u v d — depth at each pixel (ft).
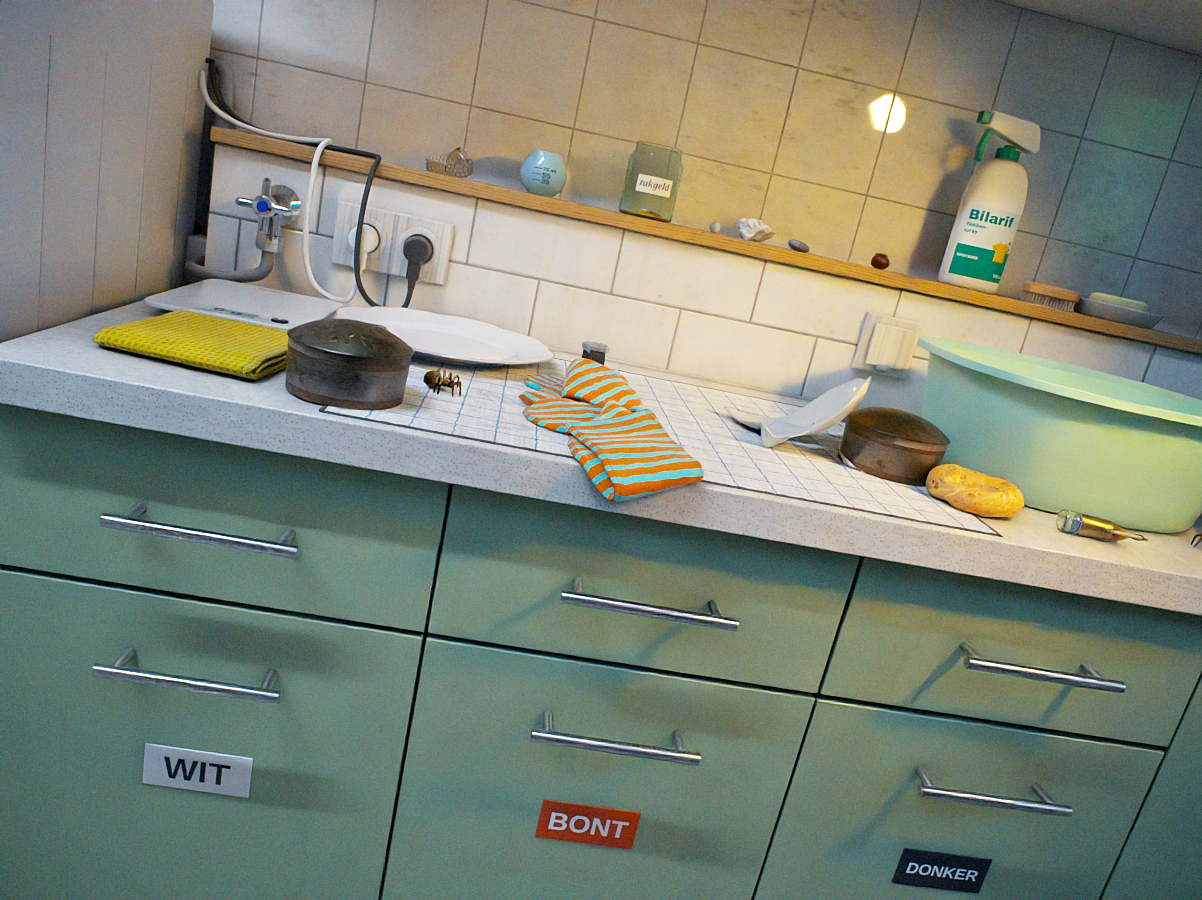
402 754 2.784
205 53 3.798
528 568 2.626
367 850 2.878
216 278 3.757
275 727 2.729
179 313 2.916
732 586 2.682
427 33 4.033
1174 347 4.182
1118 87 4.277
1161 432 2.892
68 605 2.574
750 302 4.041
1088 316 4.117
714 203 4.324
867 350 4.106
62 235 2.914
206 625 2.617
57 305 2.966
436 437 2.416
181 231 3.906
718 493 2.505
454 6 4.007
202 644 2.634
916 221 4.407
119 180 3.239
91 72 2.901
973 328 4.137
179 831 2.816
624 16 4.061
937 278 4.495
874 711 2.839
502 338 3.764
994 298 4.062
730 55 4.135
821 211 4.365
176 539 2.536
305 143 3.963
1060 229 4.459
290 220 3.803
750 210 4.343
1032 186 4.389
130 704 2.677
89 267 3.137
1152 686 2.876
